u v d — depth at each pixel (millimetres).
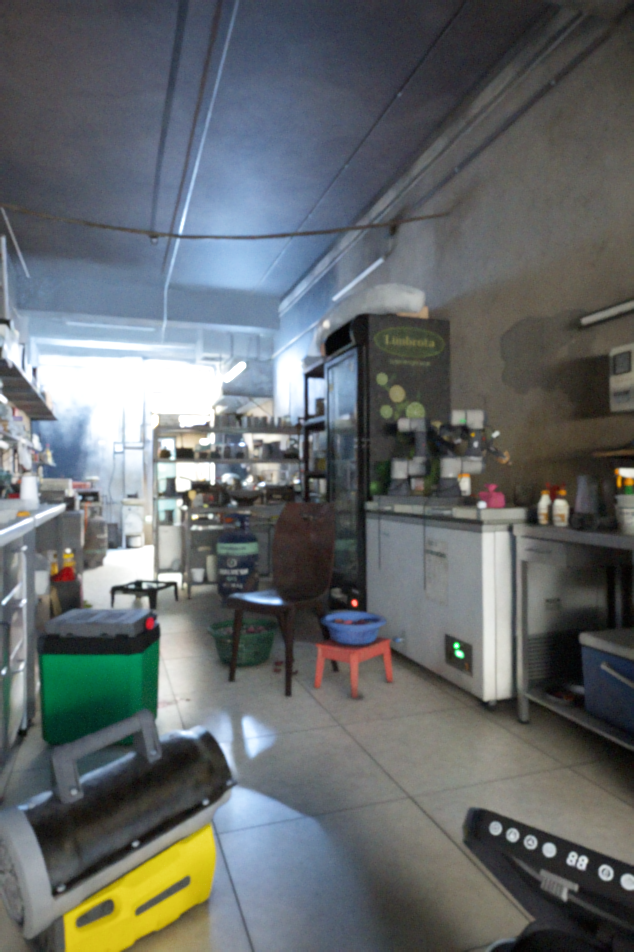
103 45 3373
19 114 3994
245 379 8224
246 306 7881
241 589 4774
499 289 3519
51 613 3458
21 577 2290
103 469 9517
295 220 5630
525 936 952
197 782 1384
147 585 4862
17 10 3120
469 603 2613
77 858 1191
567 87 2993
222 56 3371
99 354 9514
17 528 1962
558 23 3019
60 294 7163
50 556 6067
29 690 2467
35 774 2064
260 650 3256
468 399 3827
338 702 2723
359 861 1577
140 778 1336
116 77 3638
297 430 5701
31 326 8037
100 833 1234
